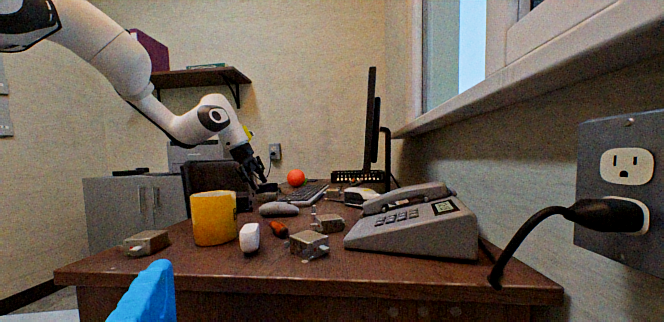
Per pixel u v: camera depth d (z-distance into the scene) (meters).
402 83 1.098
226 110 0.746
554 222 0.287
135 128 1.856
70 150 1.657
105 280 0.334
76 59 1.703
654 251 0.159
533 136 0.318
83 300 0.355
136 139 1.863
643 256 0.166
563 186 0.274
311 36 1.651
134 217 1.413
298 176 1.217
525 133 0.332
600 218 0.170
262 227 0.529
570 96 0.264
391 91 1.390
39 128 1.494
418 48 0.973
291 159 1.735
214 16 1.717
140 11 1.777
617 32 0.159
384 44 1.601
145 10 1.772
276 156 1.701
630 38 0.156
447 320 0.294
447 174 0.604
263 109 1.730
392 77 1.349
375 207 0.499
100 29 0.469
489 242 0.406
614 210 0.166
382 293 0.290
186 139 0.692
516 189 0.353
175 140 0.696
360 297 0.294
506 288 0.273
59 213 1.588
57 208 1.577
